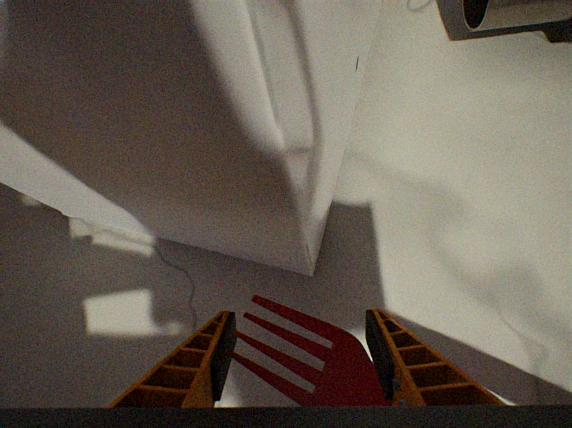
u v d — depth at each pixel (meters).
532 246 0.203
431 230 0.212
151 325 0.215
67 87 0.078
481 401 0.087
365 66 0.251
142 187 0.128
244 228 0.145
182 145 0.087
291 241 0.144
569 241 0.201
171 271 0.223
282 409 0.056
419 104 0.238
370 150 0.232
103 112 0.084
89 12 0.053
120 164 0.113
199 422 0.054
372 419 0.054
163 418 0.055
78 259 0.233
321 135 0.129
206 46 0.051
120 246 0.232
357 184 0.226
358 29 0.177
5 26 0.065
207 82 0.059
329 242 0.217
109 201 0.163
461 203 0.215
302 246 0.145
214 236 0.177
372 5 0.219
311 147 0.113
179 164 0.099
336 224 0.220
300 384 0.196
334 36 0.115
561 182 0.212
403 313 0.200
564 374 0.183
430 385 0.098
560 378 0.182
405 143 0.231
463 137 0.227
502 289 0.198
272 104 0.059
